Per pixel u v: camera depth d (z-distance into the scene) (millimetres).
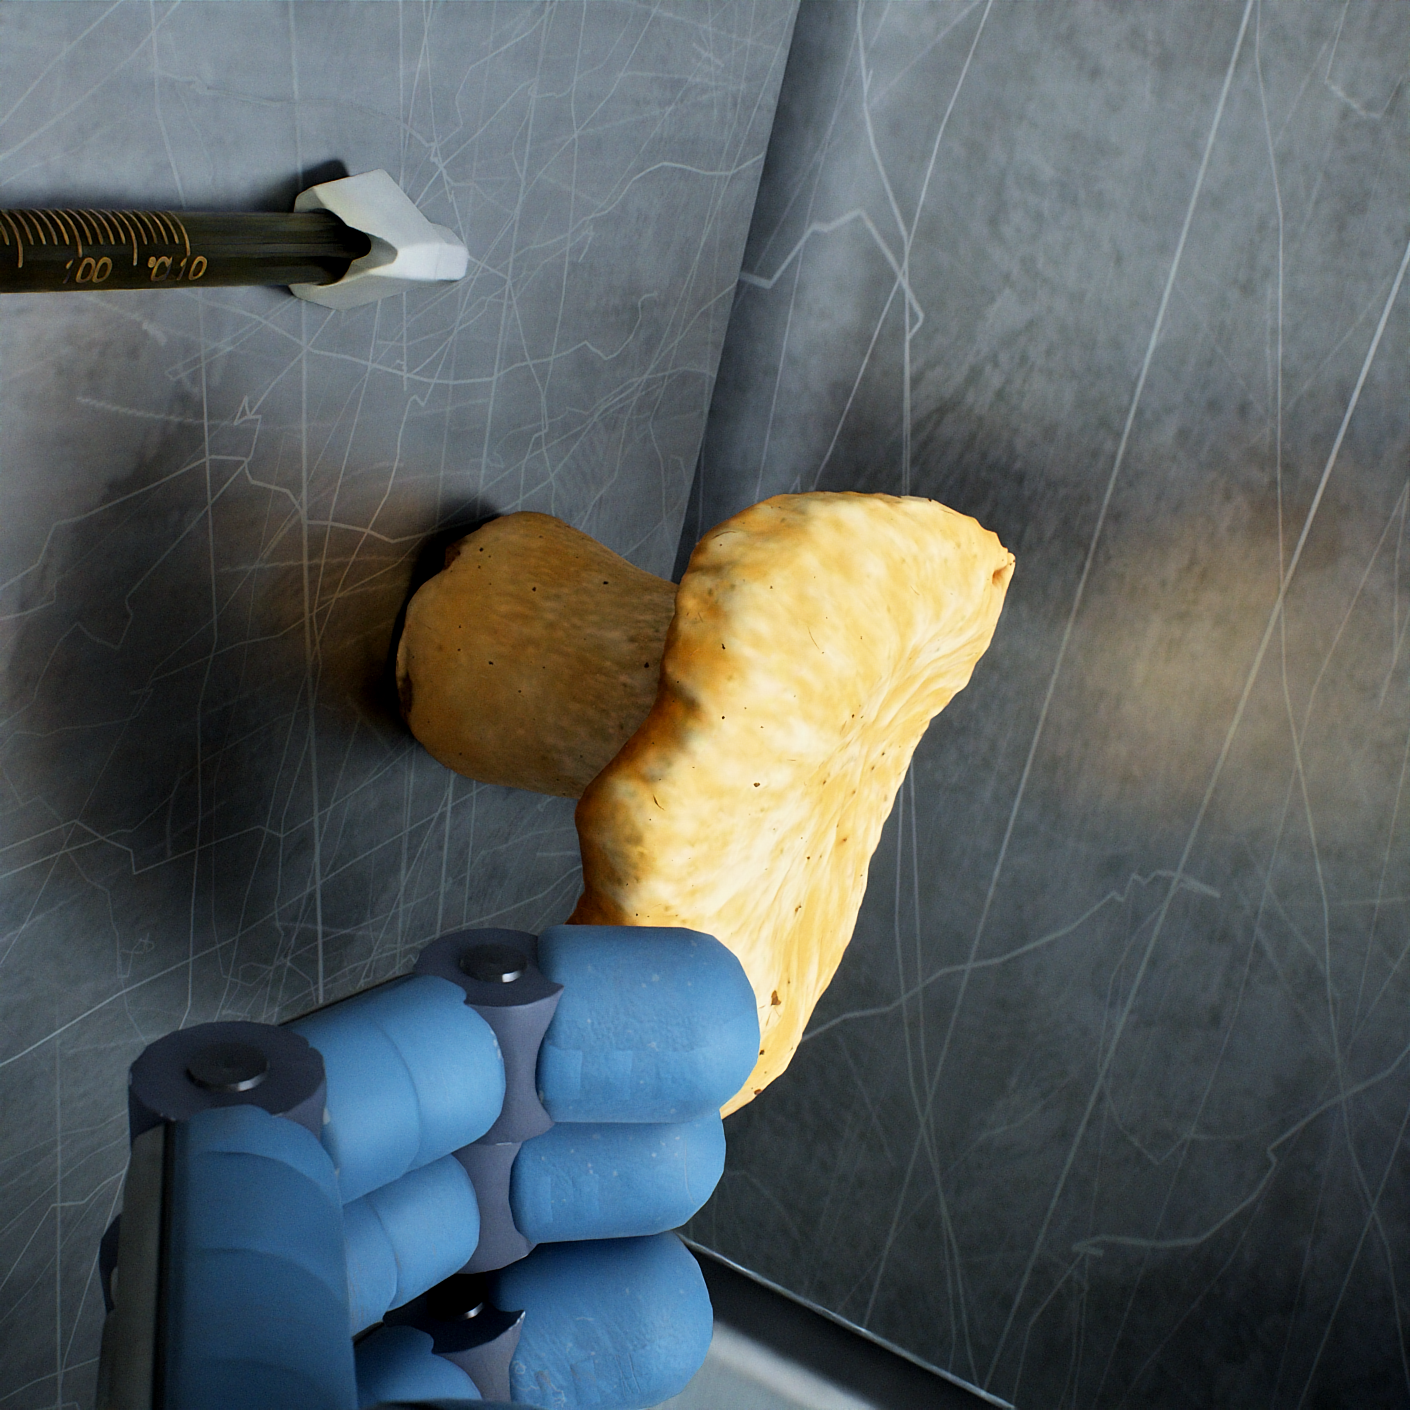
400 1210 158
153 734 225
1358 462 287
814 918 253
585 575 257
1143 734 310
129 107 190
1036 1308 339
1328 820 300
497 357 258
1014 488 311
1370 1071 305
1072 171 297
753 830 228
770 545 226
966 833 327
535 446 274
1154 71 289
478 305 250
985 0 297
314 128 213
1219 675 303
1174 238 292
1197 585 301
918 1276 348
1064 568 310
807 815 236
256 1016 263
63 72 182
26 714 206
